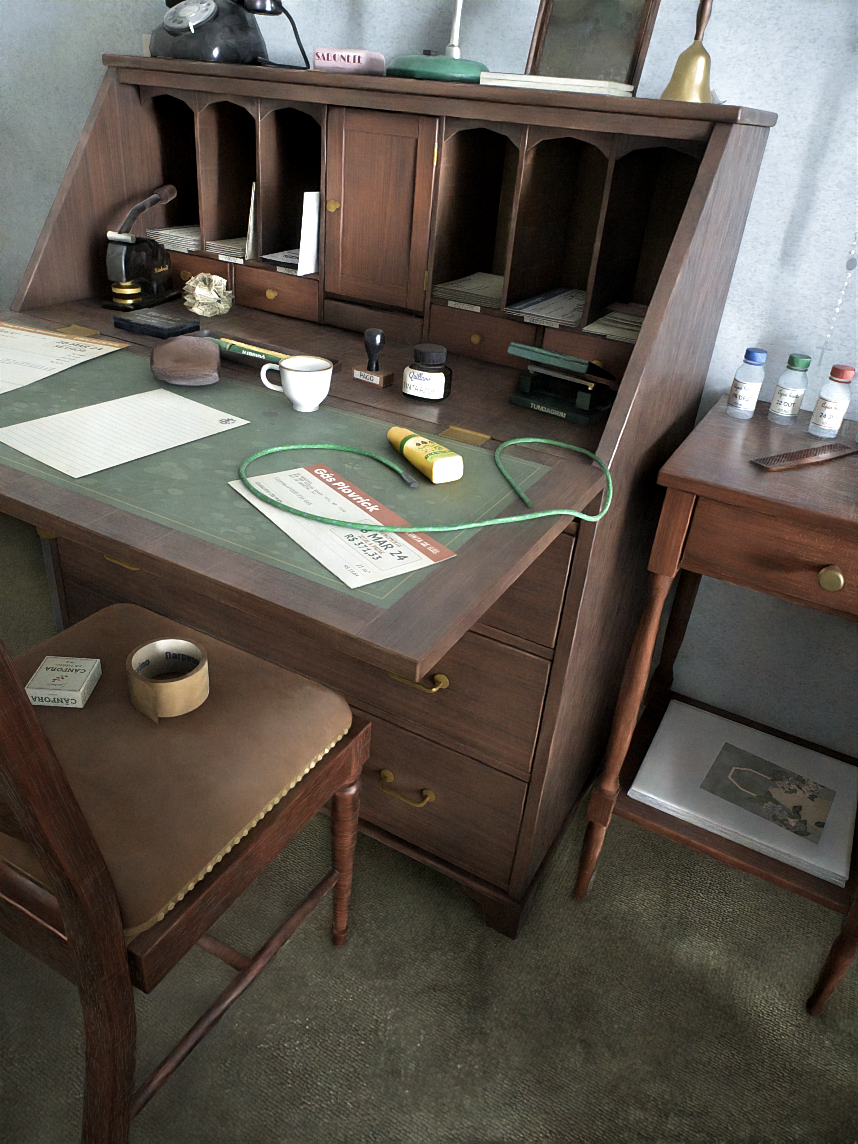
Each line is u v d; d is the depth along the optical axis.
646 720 1.358
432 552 0.659
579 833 1.416
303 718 0.934
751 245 1.130
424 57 1.069
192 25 1.170
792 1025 1.144
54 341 1.075
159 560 0.625
